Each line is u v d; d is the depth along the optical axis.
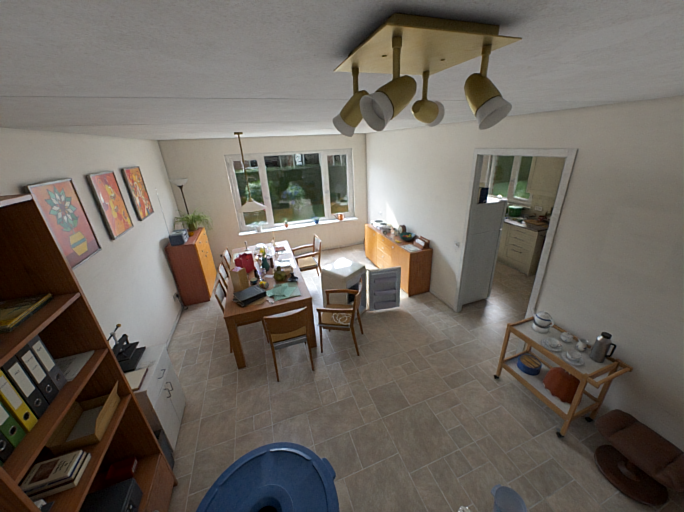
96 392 1.619
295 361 3.233
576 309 2.411
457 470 2.103
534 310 2.594
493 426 2.410
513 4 0.401
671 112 1.682
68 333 1.456
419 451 2.243
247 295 3.111
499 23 0.467
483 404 2.612
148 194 3.872
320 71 0.724
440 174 3.829
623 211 1.985
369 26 0.455
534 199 5.137
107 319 2.420
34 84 0.725
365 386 2.862
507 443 2.272
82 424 1.511
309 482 1.347
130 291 2.900
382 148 5.326
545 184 4.594
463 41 0.465
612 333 2.181
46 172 2.011
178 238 4.114
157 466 1.856
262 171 5.566
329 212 6.364
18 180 1.757
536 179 4.724
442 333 3.588
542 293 2.688
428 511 1.879
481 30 0.464
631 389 2.125
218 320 4.069
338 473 2.118
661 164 1.761
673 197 1.736
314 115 1.825
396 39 0.427
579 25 0.491
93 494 1.555
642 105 1.797
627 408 2.172
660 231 1.819
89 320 1.469
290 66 0.666
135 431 1.800
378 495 1.976
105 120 1.583
